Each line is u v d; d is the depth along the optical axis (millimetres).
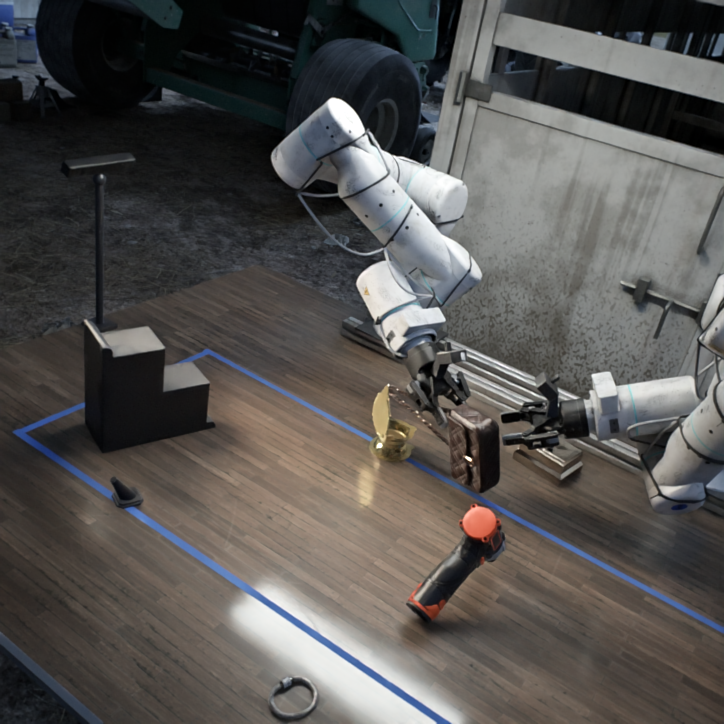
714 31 4958
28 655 1074
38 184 5110
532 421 1546
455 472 1538
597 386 1460
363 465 1584
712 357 2272
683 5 4274
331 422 1700
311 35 5829
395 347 1557
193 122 7161
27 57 8052
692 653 1292
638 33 11440
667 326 2328
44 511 1318
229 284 2218
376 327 2014
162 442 1536
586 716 1146
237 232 4981
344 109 1519
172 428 1542
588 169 2305
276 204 5581
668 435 1482
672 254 2252
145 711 1032
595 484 1668
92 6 6435
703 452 1320
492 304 2629
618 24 3525
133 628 1143
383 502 1493
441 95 10690
